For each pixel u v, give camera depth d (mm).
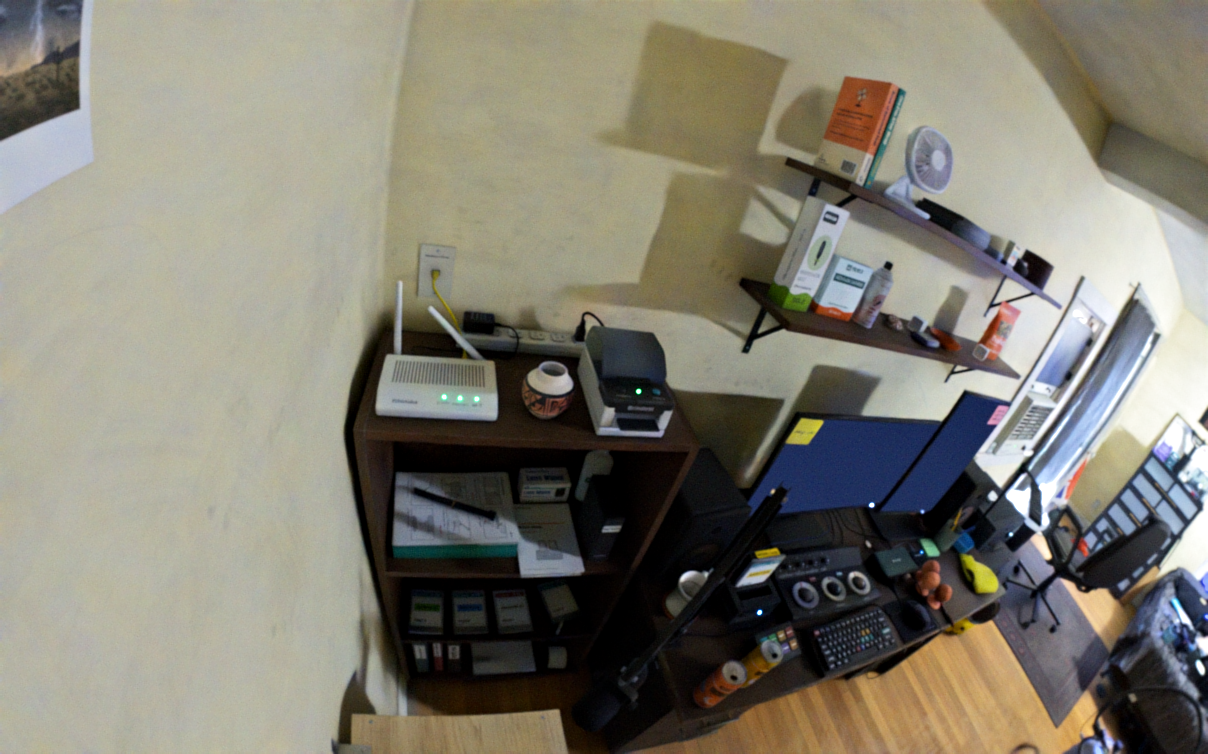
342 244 557
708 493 1023
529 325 1002
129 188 131
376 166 673
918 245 1084
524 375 890
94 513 124
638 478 1066
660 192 878
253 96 226
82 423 119
